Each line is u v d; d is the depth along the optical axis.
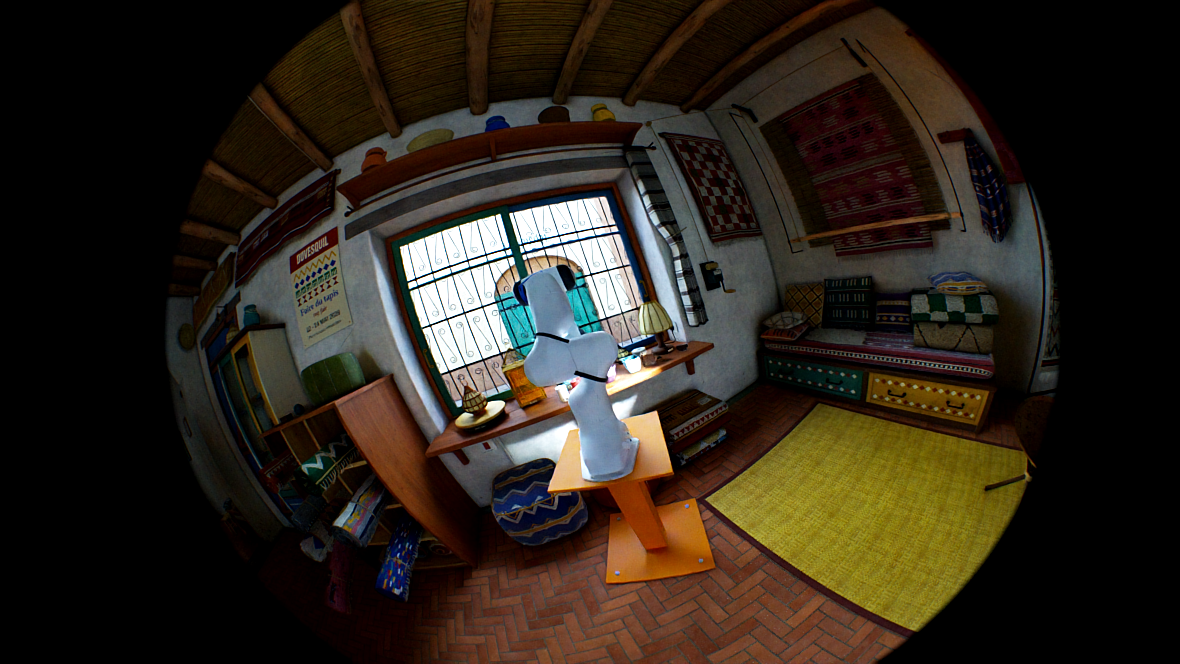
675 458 1.367
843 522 0.511
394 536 0.524
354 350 0.961
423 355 1.322
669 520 0.940
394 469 0.715
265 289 0.578
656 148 1.534
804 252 1.652
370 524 0.417
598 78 1.102
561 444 1.441
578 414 0.648
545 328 0.637
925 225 0.616
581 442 0.655
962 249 0.422
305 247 0.730
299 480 0.265
